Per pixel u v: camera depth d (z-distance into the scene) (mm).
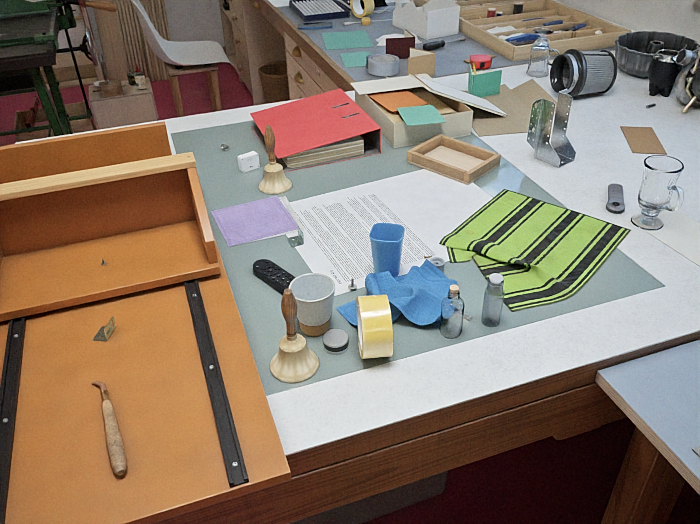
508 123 1828
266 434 917
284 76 3959
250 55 4112
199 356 1053
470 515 1773
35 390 1000
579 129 1788
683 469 913
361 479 1004
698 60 1815
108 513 819
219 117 1929
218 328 1109
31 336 1105
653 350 1088
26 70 2850
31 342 1092
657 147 1675
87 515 818
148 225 1325
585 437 1981
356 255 1312
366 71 2233
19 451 904
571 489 1832
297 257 1312
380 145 1683
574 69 1887
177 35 4868
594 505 1788
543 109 1566
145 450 899
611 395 1038
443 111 1792
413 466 1033
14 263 1238
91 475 867
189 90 4582
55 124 3013
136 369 1032
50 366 1043
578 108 1911
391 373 1034
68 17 3320
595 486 1838
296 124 1738
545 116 1569
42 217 1239
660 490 1171
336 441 933
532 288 1205
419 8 2730
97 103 3668
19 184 1187
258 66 4169
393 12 2673
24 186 1180
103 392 976
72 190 1230
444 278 1223
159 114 4227
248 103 4345
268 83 4013
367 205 1476
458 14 2533
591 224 1381
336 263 1290
